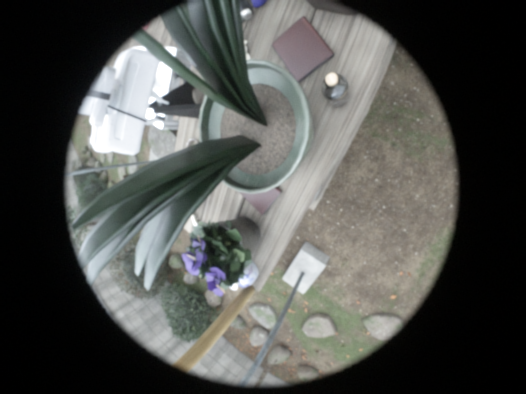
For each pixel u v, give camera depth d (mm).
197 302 2504
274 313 2000
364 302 1469
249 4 327
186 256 339
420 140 1052
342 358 1703
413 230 1179
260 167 250
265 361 2392
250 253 346
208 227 374
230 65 133
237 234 341
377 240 1324
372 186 1270
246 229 394
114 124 279
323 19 275
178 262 2701
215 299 2444
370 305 1445
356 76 276
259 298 2106
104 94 206
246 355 2595
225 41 120
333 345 1727
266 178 247
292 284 1697
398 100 1067
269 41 332
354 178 1323
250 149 224
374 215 1302
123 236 144
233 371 2306
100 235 120
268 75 213
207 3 90
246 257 343
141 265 205
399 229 1229
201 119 254
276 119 223
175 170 145
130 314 2454
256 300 2140
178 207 178
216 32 107
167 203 160
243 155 217
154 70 295
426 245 1144
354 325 1559
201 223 383
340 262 1512
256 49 349
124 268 2508
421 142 1051
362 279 1442
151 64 285
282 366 2234
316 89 313
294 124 215
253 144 231
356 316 1532
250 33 346
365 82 271
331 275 1579
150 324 2477
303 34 287
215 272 317
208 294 2471
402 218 1205
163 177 137
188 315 2314
